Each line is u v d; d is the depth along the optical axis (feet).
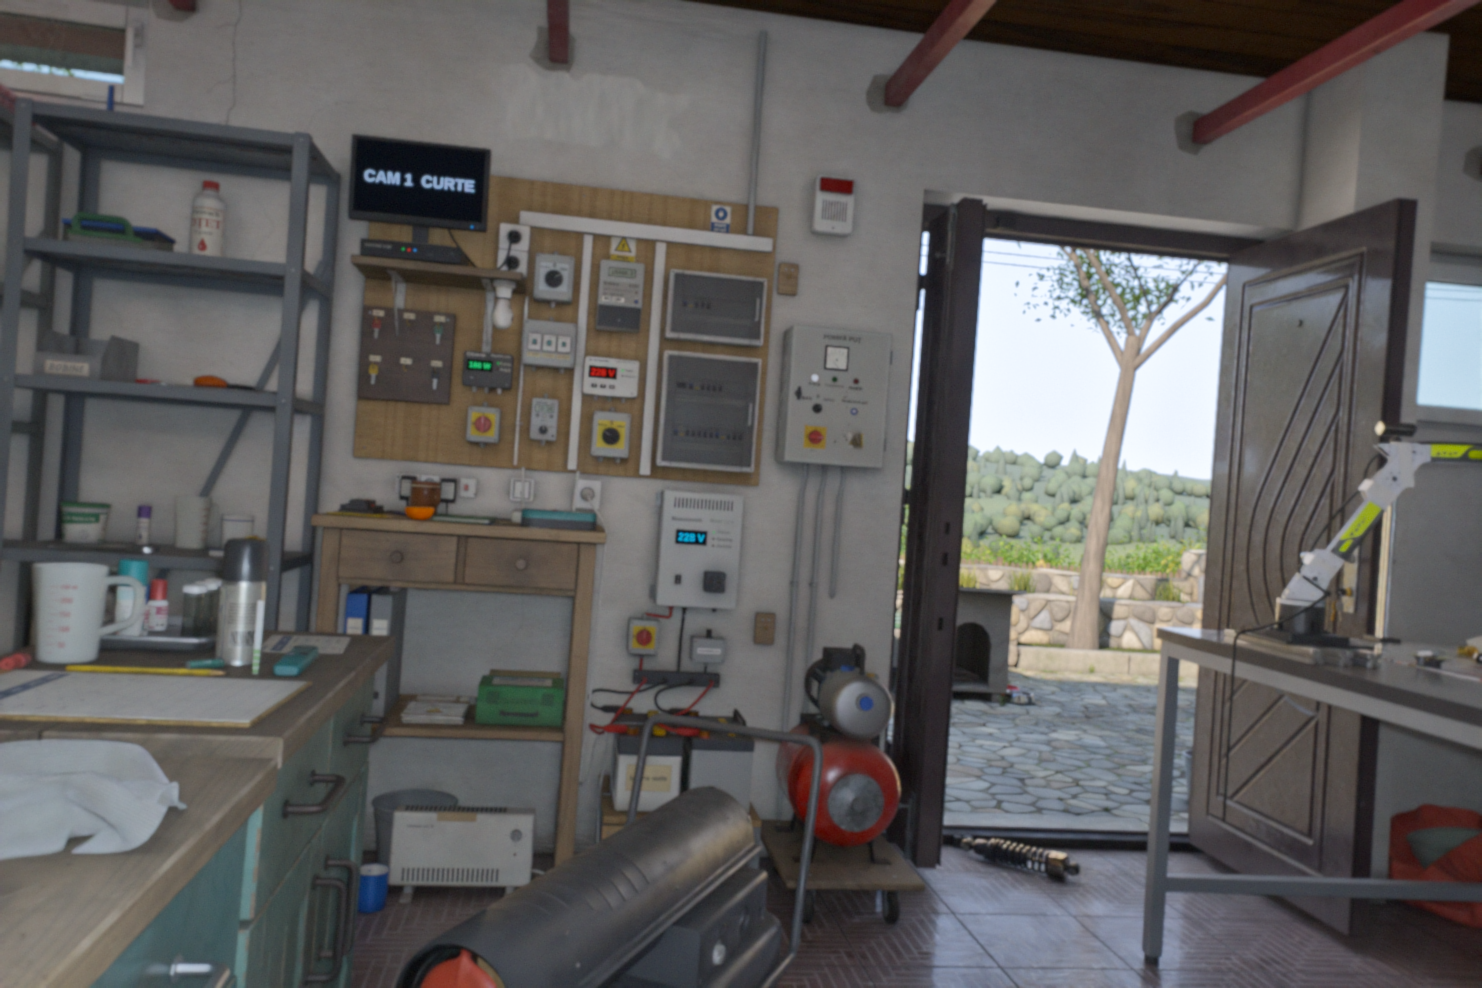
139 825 2.466
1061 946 9.740
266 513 10.717
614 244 11.159
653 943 6.322
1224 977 9.371
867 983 8.701
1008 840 12.468
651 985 6.412
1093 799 14.849
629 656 11.261
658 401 11.245
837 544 11.518
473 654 11.025
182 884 2.519
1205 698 12.599
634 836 6.668
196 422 10.616
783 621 11.503
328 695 4.089
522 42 11.050
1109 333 28.518
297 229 9.476
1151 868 9.533
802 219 11.498
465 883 9.847
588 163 11.158
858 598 11.624
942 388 11.362
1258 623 11.770
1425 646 9.583
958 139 11.748
